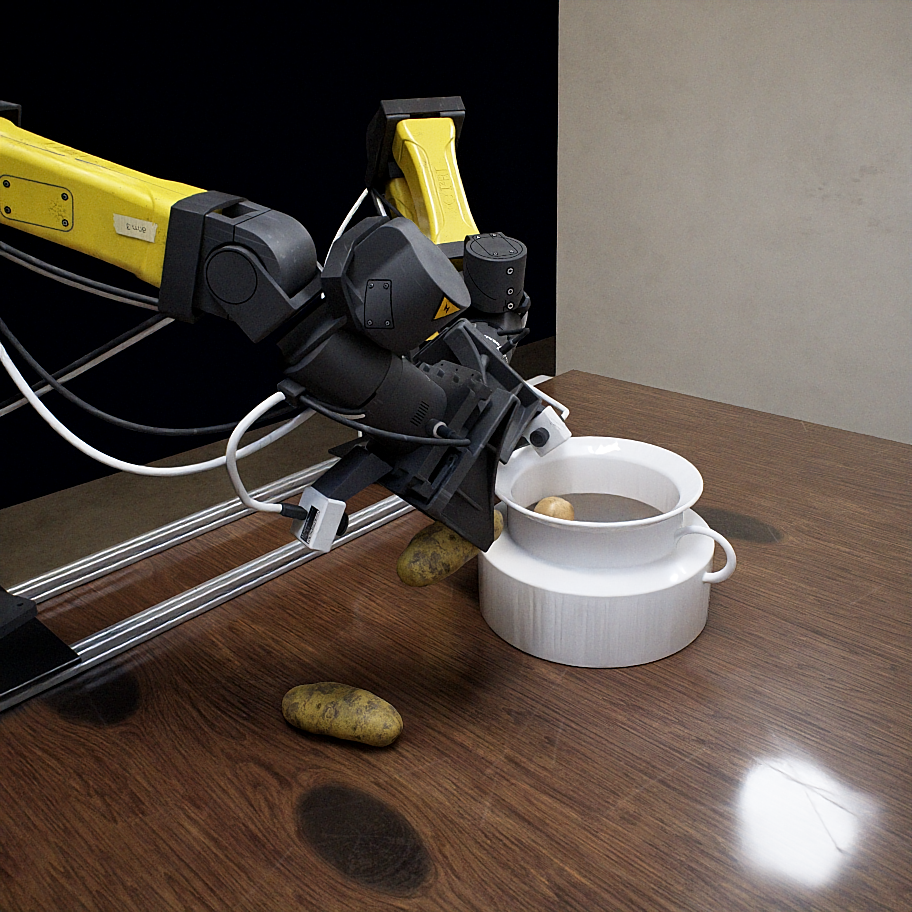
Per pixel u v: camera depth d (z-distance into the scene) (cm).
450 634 78.8
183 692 72.5
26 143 52.3
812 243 175.2
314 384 53.7
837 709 67.7
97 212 51.9
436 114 95.6
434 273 50.5
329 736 66.9
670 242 199.5
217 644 78.7
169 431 55.3
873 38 156.1
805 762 62.6
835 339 177.6
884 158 160.6
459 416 57.8
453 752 64.8
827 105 165.3
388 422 56.4
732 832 57.0
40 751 66.5
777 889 52.9
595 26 197.3
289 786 62.2
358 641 78.3
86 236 52.7
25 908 53.5
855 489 103.4
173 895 54.0
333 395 54.4
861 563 87.7
